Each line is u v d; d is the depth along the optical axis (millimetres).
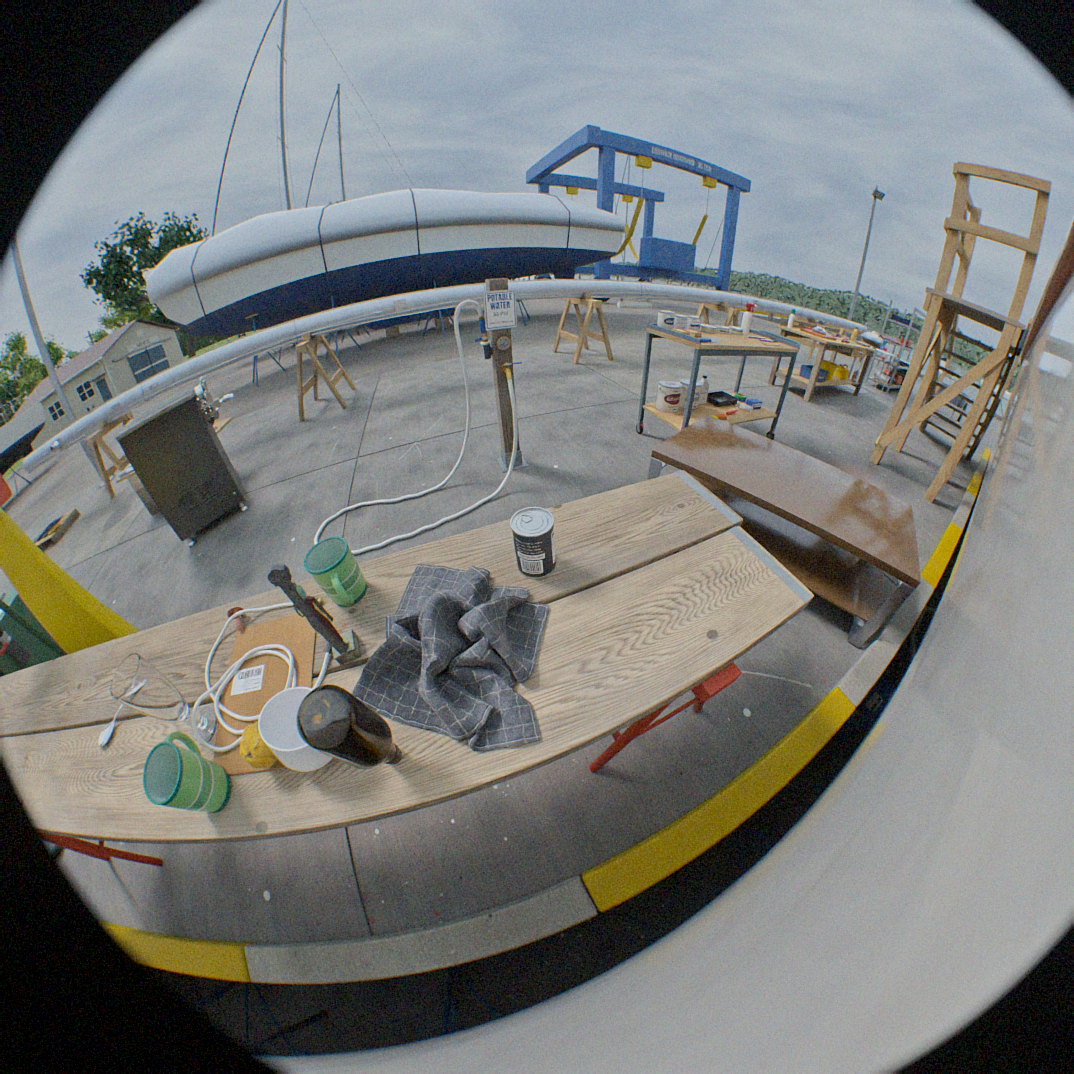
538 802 762
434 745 374
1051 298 254
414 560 637
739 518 769
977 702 97
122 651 317
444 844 636
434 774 343
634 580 620
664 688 457
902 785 111
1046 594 81
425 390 3351
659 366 4173
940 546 1468
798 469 1368
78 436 1298
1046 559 95
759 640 531
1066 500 91
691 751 882
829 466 1413
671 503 807
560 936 1111
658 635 529
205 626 436
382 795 308
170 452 1132
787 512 1125
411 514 1730
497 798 761
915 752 128
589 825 716
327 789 294
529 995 783
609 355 4229
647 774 832
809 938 57
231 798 233
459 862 603
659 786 802
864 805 135
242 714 333
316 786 293
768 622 542
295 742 316
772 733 902
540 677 468
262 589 1236
